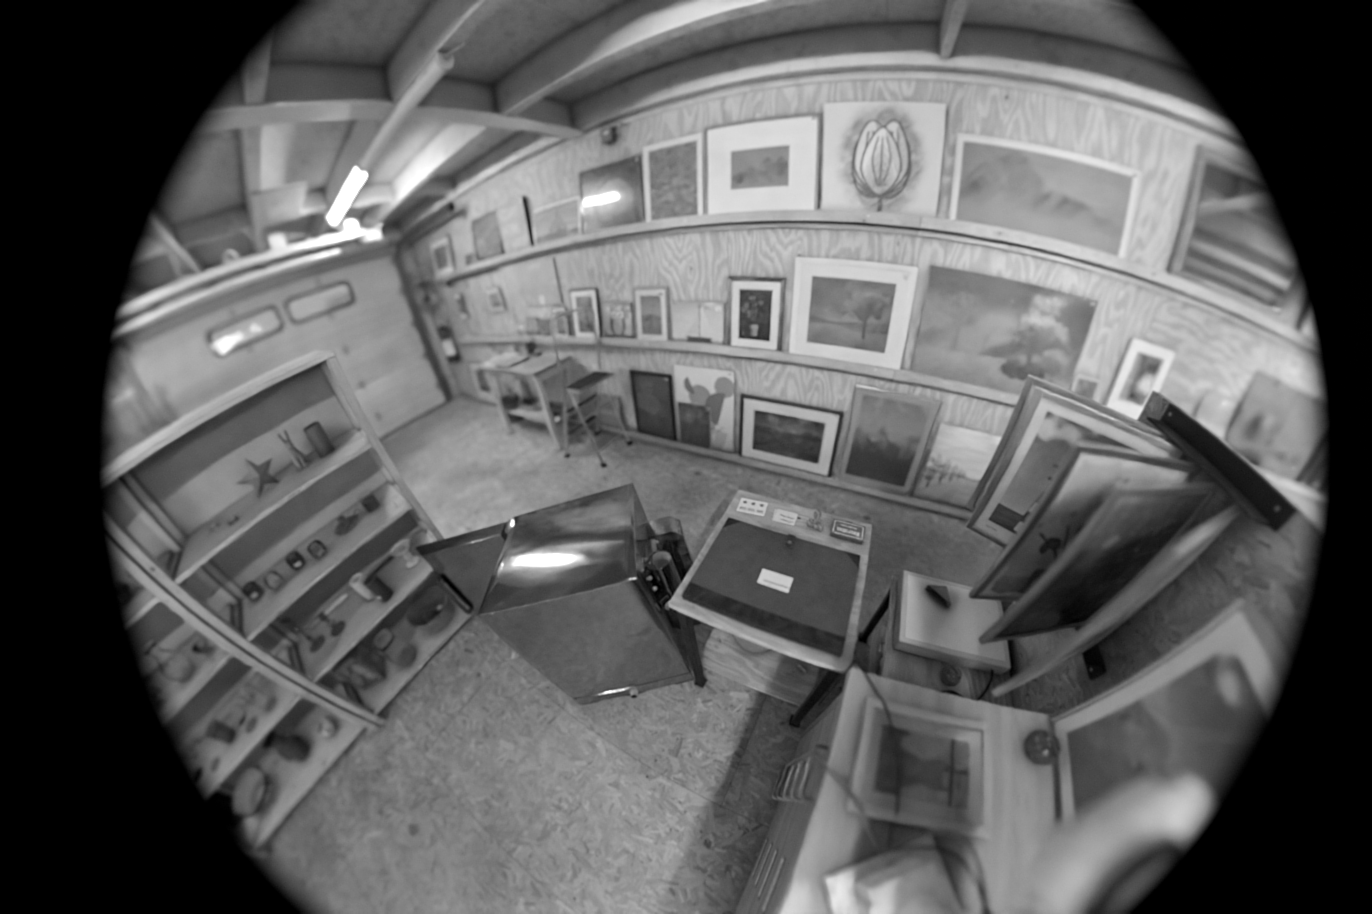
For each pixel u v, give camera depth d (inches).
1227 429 31.72
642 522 47.23
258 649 20.99
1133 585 9.42
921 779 15.14
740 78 44.63
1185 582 11.69
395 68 23.99
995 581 23.17
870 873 11.07
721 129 54.10
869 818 13.97
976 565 64.81
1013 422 26.99
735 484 94.91
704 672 52.15
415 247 120.53
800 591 32.50
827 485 92.55
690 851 29.47
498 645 54.72
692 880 26.30
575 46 33.42
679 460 105.95
